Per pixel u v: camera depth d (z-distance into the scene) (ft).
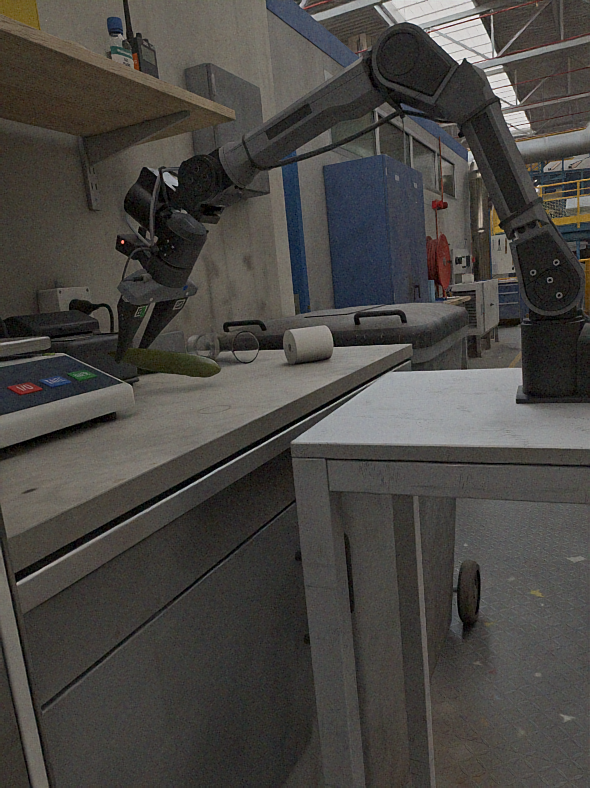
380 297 13.570
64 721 1.502
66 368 2.409
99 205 4.075
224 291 5.536
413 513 3.048
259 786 2.378
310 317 5.054
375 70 2.041
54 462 1.831
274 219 6.412
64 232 3.858
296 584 2.680
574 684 5.287
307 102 2.207
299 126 2.239
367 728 3.519
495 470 1.646
